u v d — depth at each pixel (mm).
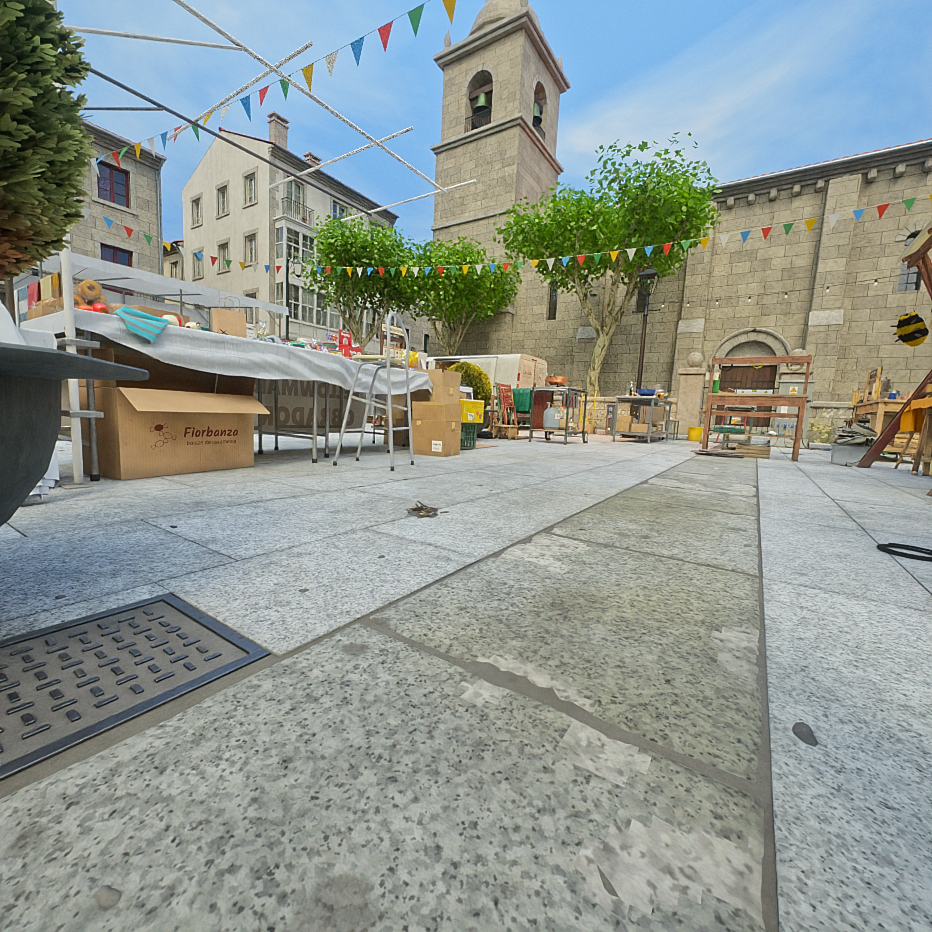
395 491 2136
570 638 796
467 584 1022
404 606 892
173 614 817
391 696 611
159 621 783
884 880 393
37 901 345
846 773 513
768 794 482
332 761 494
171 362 2165
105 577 960
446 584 1015
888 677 720
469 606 906
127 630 754
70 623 761
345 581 1002
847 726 595
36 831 399
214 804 434
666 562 1255
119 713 551
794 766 520
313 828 414
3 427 676
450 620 841
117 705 570
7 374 674
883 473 4352
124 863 375
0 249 706
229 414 2548
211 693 604
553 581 1067
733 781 498
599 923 349
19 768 464
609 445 6832
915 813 464
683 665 725
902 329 4320
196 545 1200
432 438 3881
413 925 340
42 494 1565
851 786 495
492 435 7116
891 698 663
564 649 756
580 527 1608
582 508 1947
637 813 449
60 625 753
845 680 705
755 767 520
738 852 413
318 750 509
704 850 414
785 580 1153
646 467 3825
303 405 4021
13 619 766
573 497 2206
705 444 5912
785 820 448
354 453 3792
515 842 411
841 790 489
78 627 756
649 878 387
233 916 340
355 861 386
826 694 665
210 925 334
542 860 396
